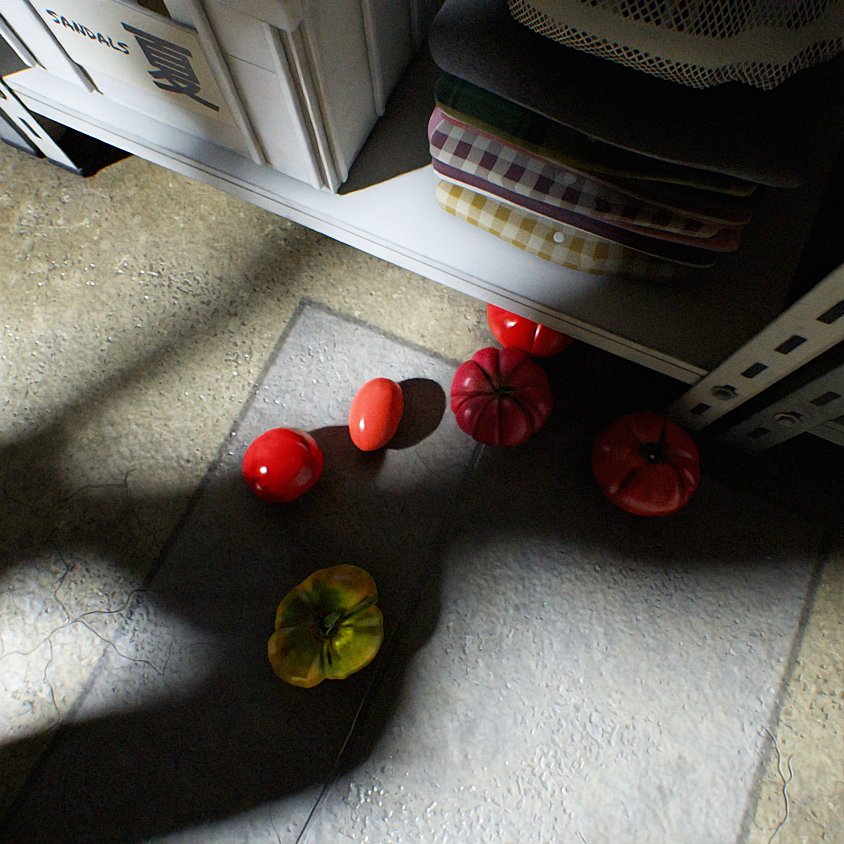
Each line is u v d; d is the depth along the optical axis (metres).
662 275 0.511
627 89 0.399
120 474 0.621
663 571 0.593
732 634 0.579
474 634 0.580
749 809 0.544
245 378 0.645
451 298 0.666
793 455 0.620
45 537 0.606
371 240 0.550
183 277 0.675
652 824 0.541
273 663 0.524
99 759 0.558
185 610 0.588
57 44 0.514
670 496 0.550
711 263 0.486
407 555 0.599
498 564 0.596
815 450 0.621
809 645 0.576
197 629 0.584
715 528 0.603
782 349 0.430
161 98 0.519
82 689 0.572
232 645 0.580
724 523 0.604
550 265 0.531
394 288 0.670
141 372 0.648
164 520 0.610
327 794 0.549
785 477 0.615
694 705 0.564
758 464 0.618
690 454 0.564
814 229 0.682
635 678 0.570
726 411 0.550
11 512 0.613
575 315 0.519
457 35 0.400
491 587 0.591
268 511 0.611
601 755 0.555
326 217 0.548
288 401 0.639
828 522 0.604
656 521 0.605
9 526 0.609
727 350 0.510
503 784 0.549
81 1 0.452
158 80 0.496
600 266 0.517
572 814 0.543
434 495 0.613
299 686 0.571
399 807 0.546
